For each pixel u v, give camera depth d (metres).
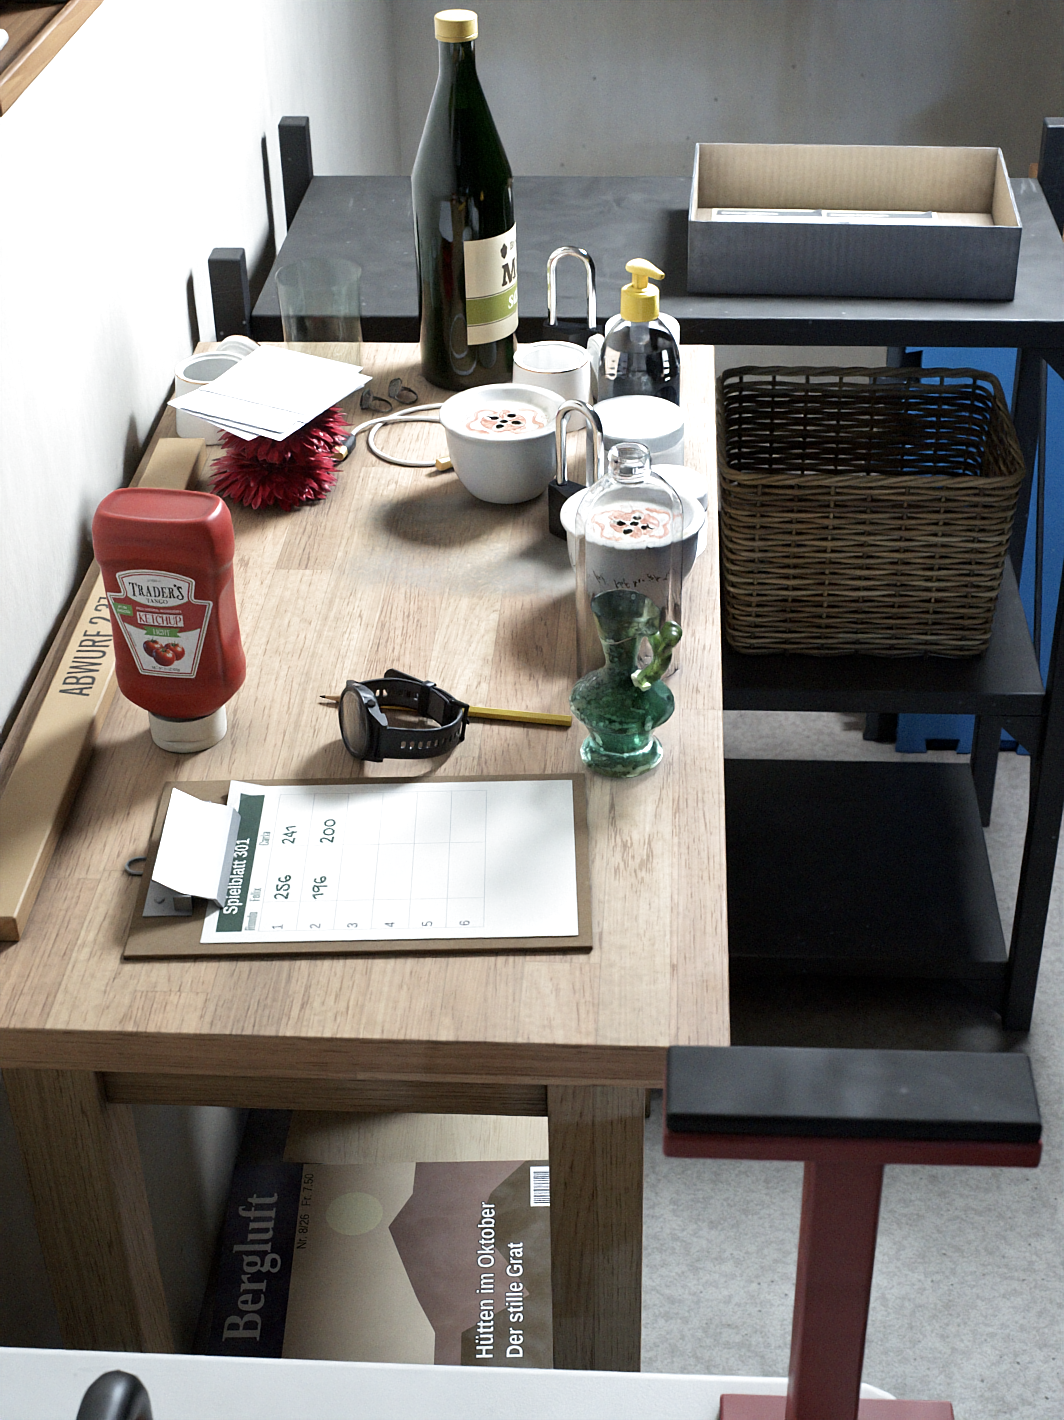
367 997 1.119
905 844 2.450
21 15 1.292
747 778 2.567
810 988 2.376
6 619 1.379
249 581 1.496
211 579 1.245
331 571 1.505
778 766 2.587
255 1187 1.668
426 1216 1.639
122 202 1.648
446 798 1.263
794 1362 0.910
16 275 1.385
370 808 1.256
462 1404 0.993
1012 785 2.697
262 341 1.919
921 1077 0.833
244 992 1.125
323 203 2.145
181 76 1.836
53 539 1.481
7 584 1.379
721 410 2.132
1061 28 3.147
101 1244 1.267
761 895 2.375
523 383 1.675
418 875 1.201
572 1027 1.097
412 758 1.288
